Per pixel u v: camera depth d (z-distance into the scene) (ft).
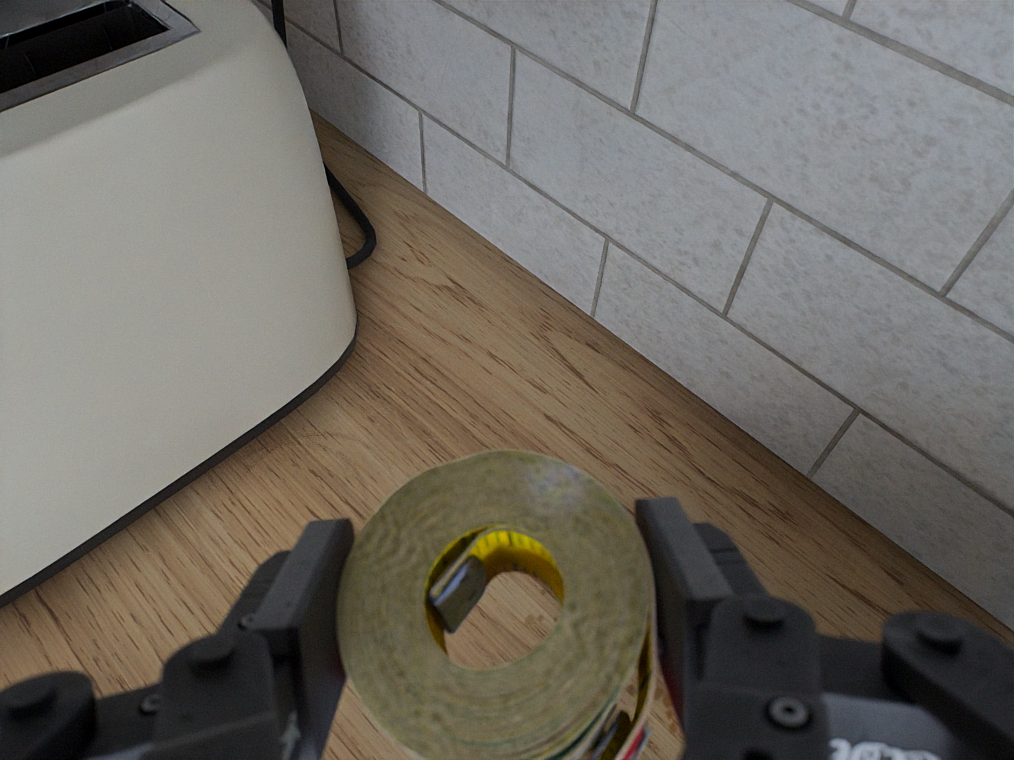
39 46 0.896
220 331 1.056
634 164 1.177
